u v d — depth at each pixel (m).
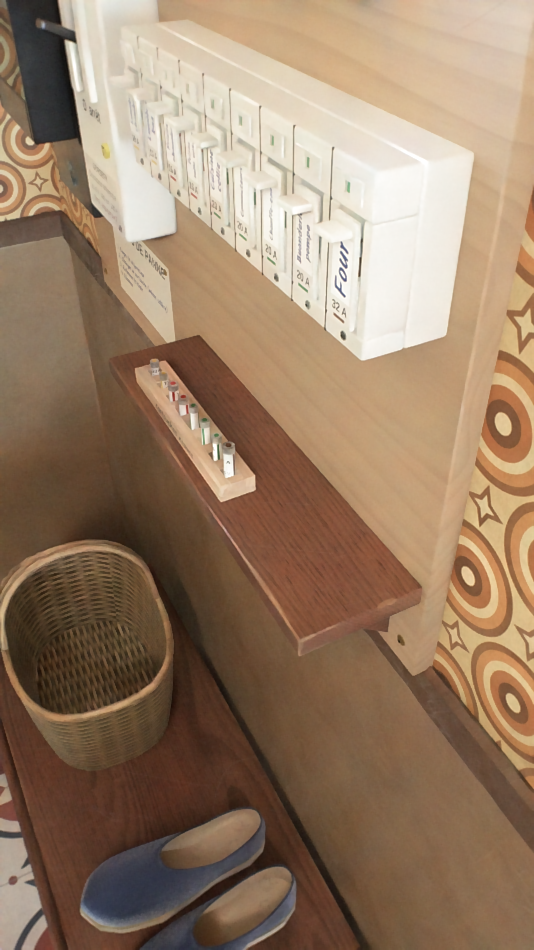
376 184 0.365
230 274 0.710
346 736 0.880
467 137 0.384
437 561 0.542
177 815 1.166
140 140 0.631
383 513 0.586
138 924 1.040
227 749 1.247
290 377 0.661
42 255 1.386
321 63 0.477
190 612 1.442
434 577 0.552
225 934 1.030
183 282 0.834
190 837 1.117
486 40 0.354
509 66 0.346
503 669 0.544
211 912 1.050
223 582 1.159
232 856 1.072
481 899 0.693
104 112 0.712
